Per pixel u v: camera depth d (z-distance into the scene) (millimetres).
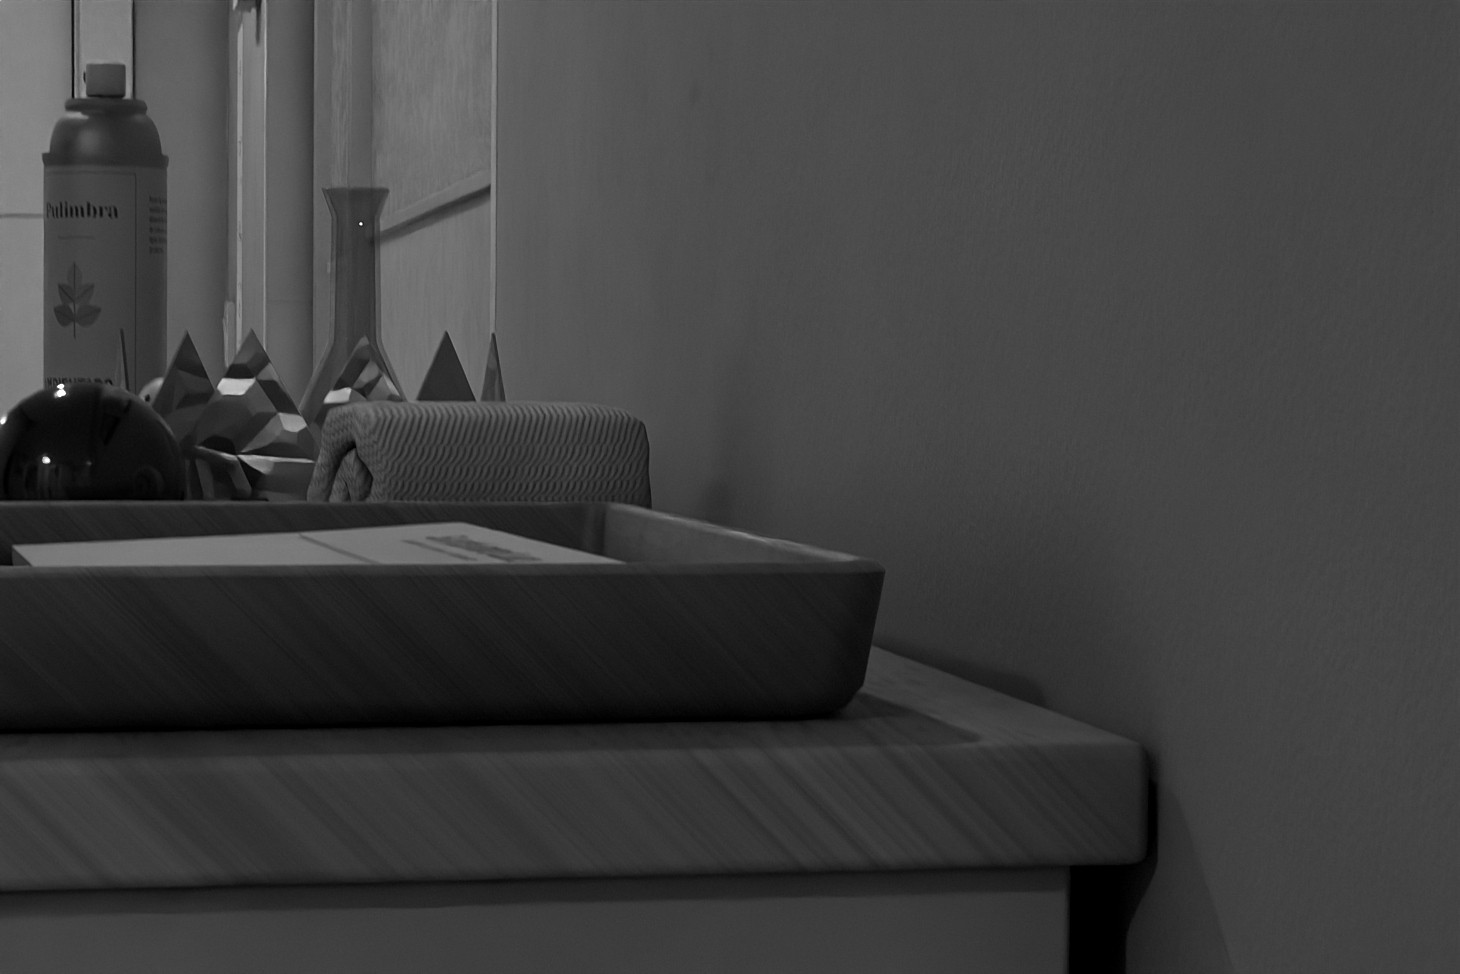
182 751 538
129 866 527
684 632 581
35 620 553
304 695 567
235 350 4091
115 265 1324
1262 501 517
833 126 814
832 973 561
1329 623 489
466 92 1841
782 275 874
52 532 802
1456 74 444
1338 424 485
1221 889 535
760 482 902
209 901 538
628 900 553
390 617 568
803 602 585
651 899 554
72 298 1324
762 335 899
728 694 585
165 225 1345
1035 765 559
